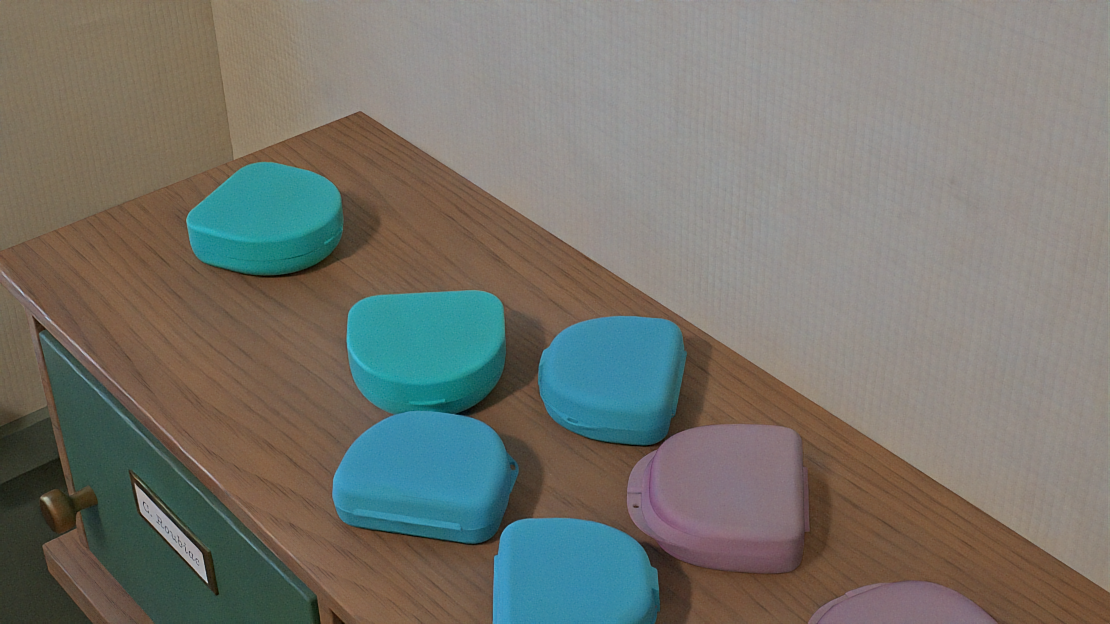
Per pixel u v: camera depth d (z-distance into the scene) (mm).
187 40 1267
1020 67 702
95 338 948
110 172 1275
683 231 923
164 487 956
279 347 937
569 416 862
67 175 1253
